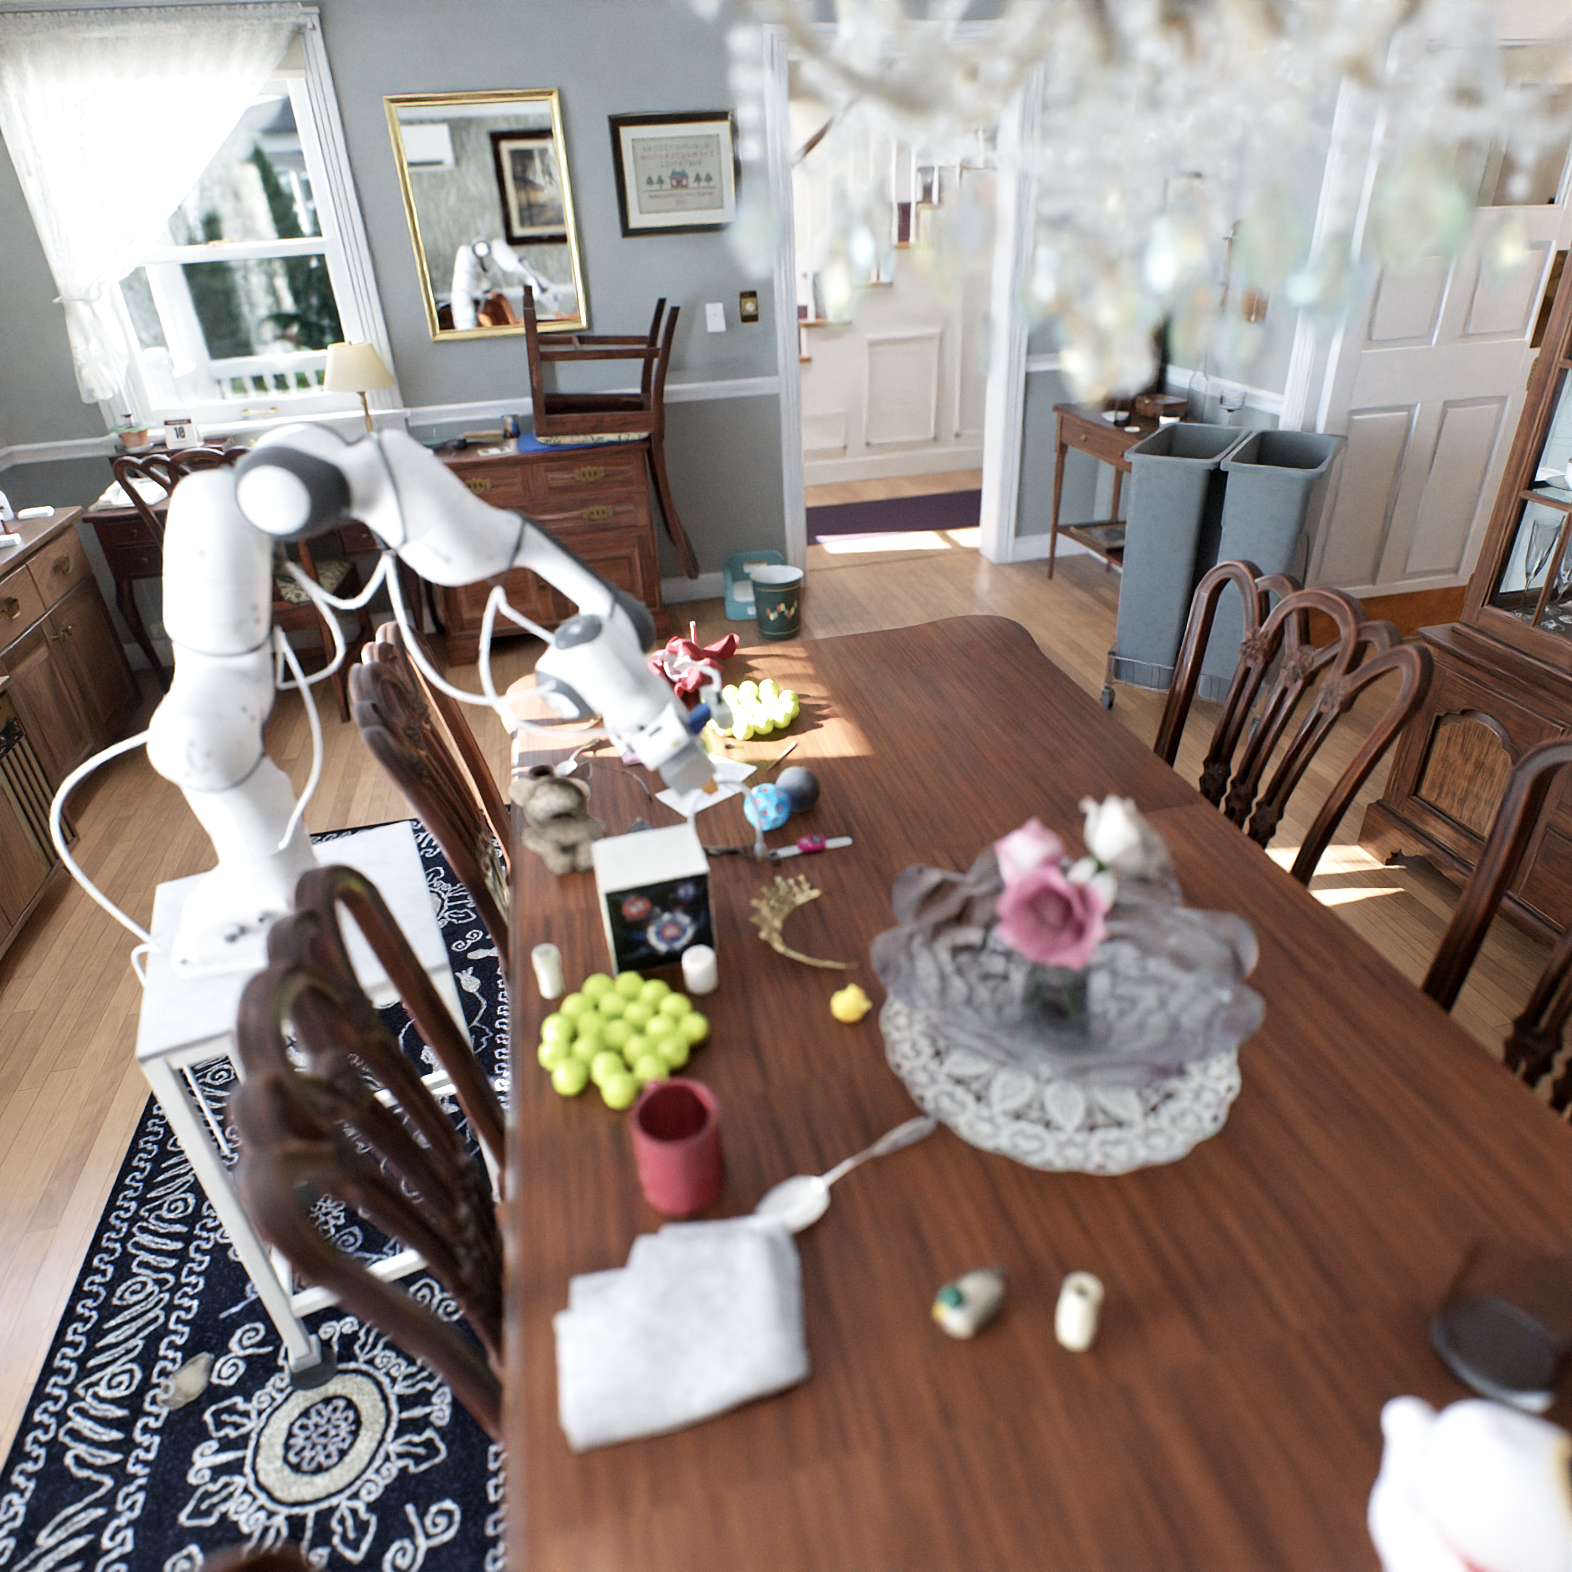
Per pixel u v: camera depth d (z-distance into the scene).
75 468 3.811
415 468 1.149
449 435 4.058
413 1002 1.224
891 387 6.084
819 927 1.340
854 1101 1.085
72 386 3.682
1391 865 2.679
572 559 1.291
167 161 3.327
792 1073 1.123
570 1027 1.162
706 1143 0.943
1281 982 1.211
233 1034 0.892
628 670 1.230
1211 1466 0.762
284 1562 0.591
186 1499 1.471
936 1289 0.896
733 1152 1.034
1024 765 1.679
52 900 2.805
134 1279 1.784
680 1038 1.132
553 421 3.598
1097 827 1.021
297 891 1.089
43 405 3.689
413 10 3.384
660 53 3.600
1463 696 2.358
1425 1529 0.657
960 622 2.222
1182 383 4.011
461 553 1.186
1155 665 3.305
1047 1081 1.096
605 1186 1.005
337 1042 1.019
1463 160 3.213
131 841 3.054
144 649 3.692
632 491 3.919
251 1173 0.766
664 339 3.597
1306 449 3.215
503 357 3.966
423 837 2.995
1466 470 3.582
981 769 1.674
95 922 2.709
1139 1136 1.028
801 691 1.958
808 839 1.494
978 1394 0.817
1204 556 3.206
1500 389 3.446
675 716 1.256
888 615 4.354
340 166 3.538
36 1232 1.880
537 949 1.232
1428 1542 0.652
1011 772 1.661
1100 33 0.533
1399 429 3.445
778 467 4.422
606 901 1.214
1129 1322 0.862
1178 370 4.005
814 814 1.578
